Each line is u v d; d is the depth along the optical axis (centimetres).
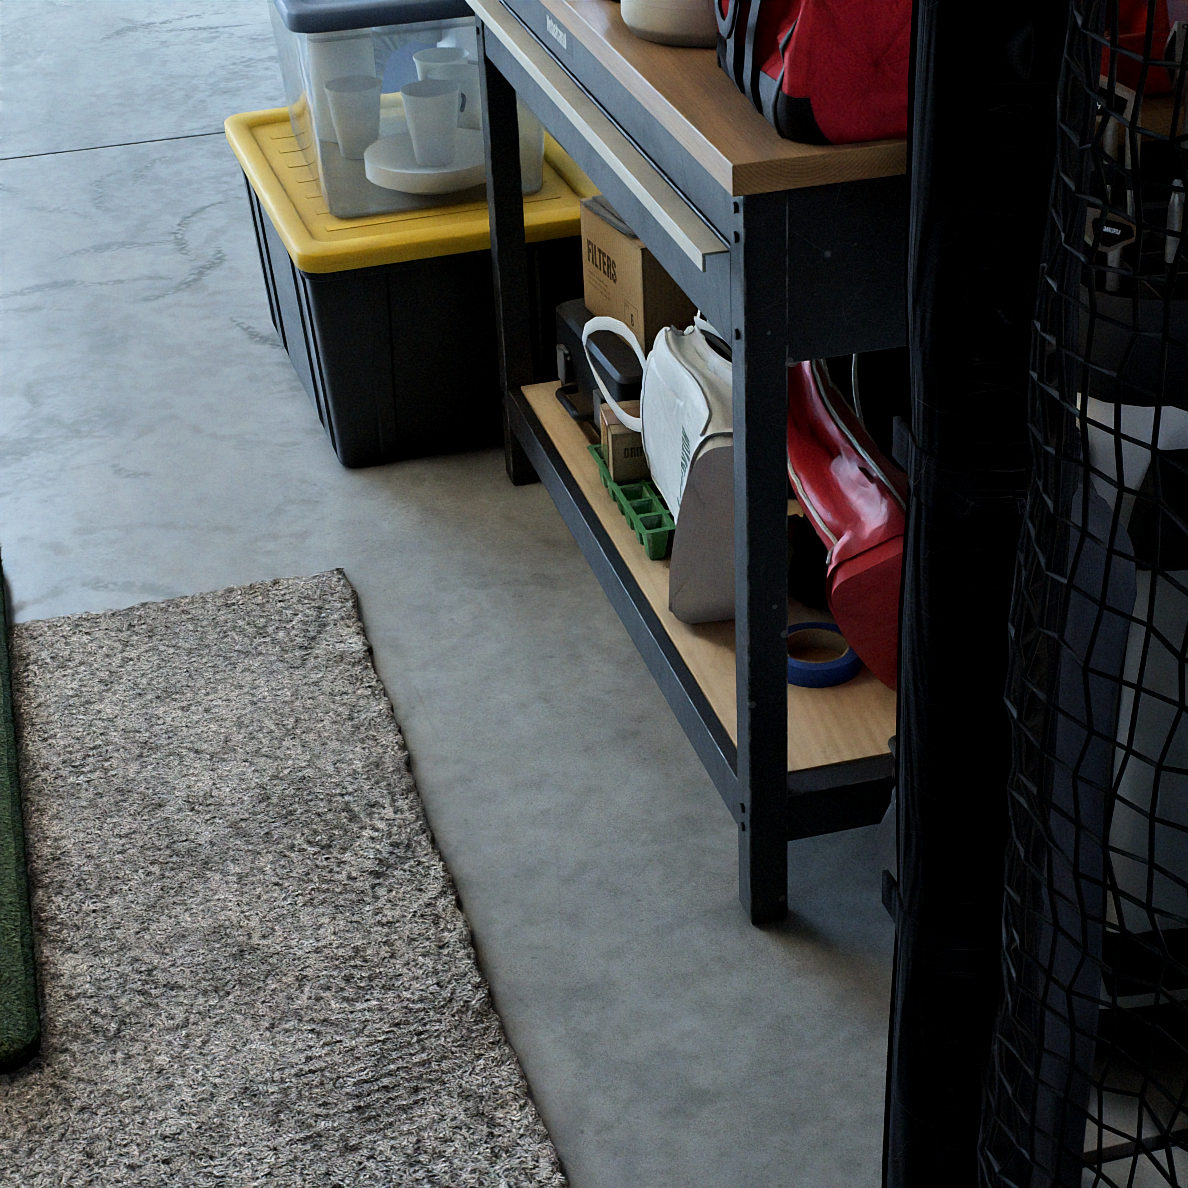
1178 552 202.1
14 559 341.2
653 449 294.7
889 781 251.7
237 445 372.8
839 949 251.8
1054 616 109.2
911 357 105.4
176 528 347.7
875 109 213.2
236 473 363.6
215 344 410.5
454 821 276.5
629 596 289.3
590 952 253.2
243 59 571.0
